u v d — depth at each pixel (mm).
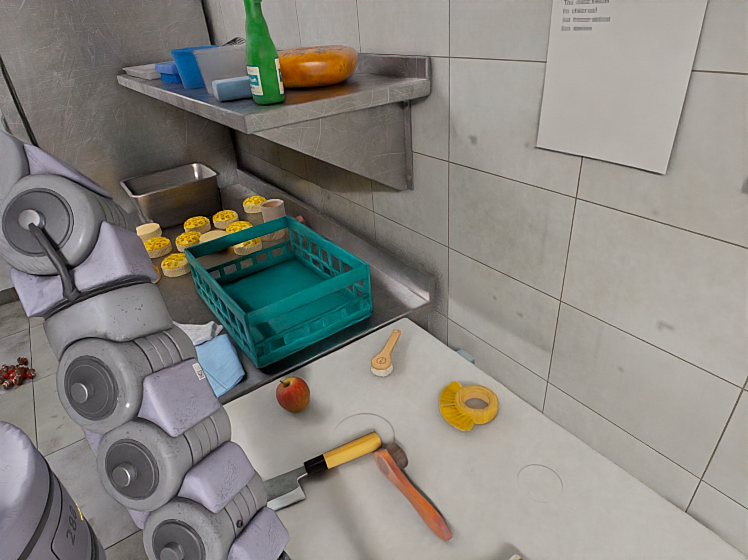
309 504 695
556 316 875
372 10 997
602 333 801
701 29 532
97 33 1603
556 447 746
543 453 738
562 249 810
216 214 1674
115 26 1625
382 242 1309
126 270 358
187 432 361
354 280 1029
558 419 968
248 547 350
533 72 734
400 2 920
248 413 865
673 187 621
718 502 725
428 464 739
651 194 649
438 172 1008
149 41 1702
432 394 870
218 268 1253
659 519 629
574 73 675
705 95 552
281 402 829
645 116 614
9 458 606
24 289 348
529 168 807
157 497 339
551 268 845
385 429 807
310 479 732
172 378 366
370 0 991
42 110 1598
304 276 1282
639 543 605
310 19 1210
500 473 714
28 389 2286
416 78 939
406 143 1056
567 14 653
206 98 938
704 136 569
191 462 356
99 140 1733
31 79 1548
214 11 1729
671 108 585
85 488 1760
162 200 1647
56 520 609
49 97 1595
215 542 335
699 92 556
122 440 341
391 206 1207
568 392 918
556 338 894
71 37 1566
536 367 969
